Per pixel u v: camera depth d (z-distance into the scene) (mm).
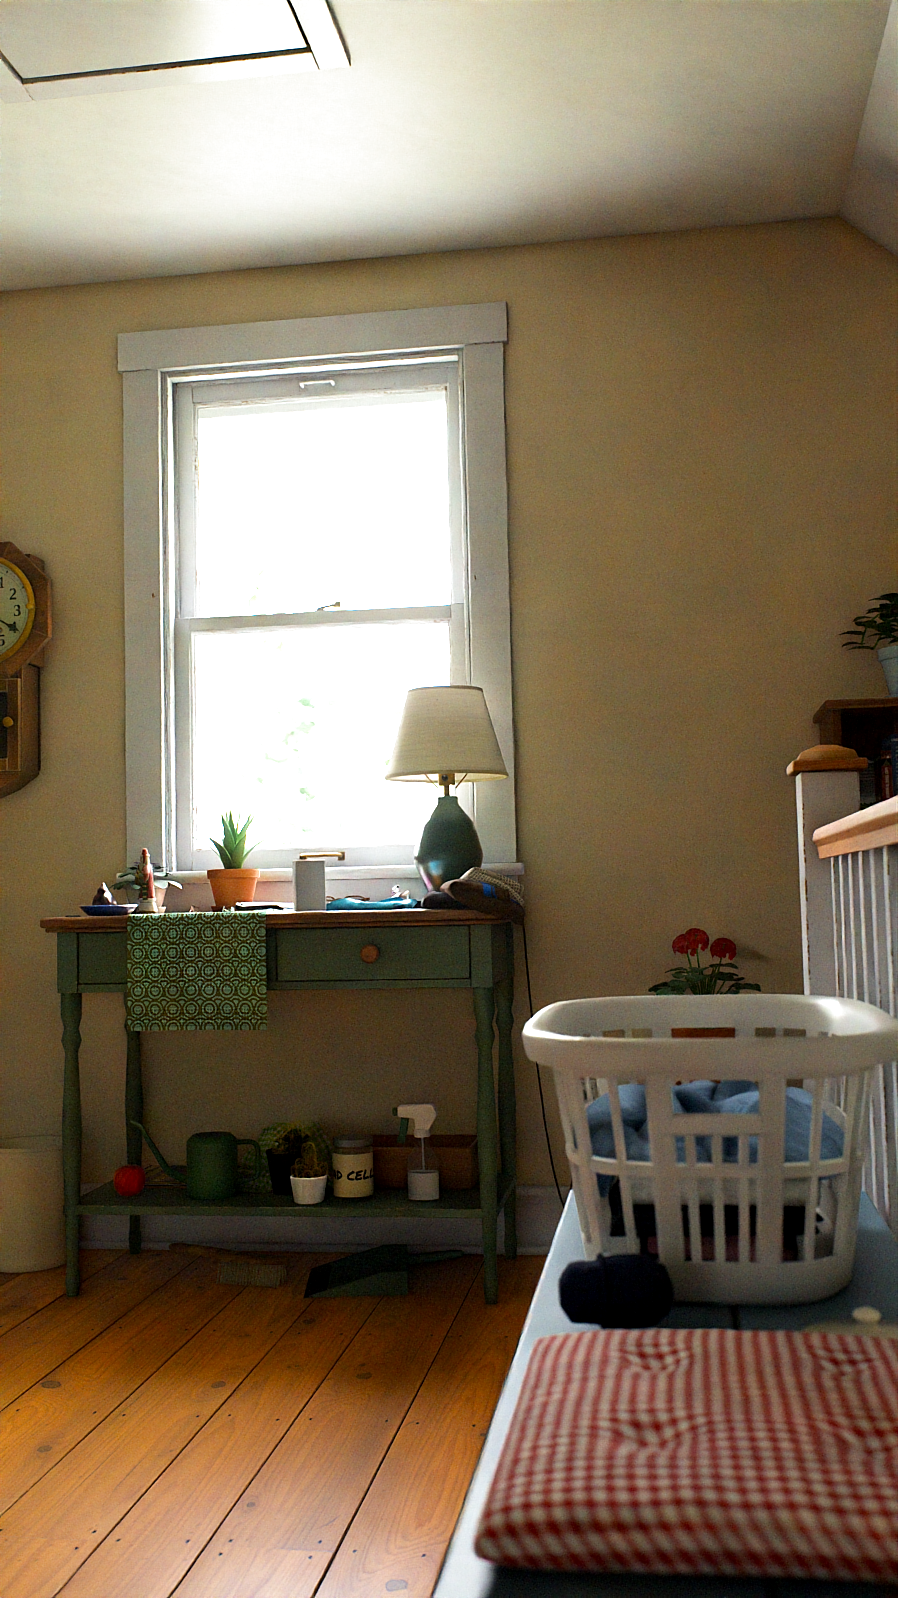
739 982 3390
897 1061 1622
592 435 3527
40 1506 2039
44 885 3660
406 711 3289
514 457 3552
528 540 3534
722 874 3412
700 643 3455
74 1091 3150
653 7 2635
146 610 3649
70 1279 3121
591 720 3482
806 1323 1249
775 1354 1024
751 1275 1298
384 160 3160
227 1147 3176
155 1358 2687
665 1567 785
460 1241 3430
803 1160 1382
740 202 3392
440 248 3597
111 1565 1852
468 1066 3471
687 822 3432
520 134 3065
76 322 3748
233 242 3537
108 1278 3268
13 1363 2678
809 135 3096
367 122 3003
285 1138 3204
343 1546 1892
